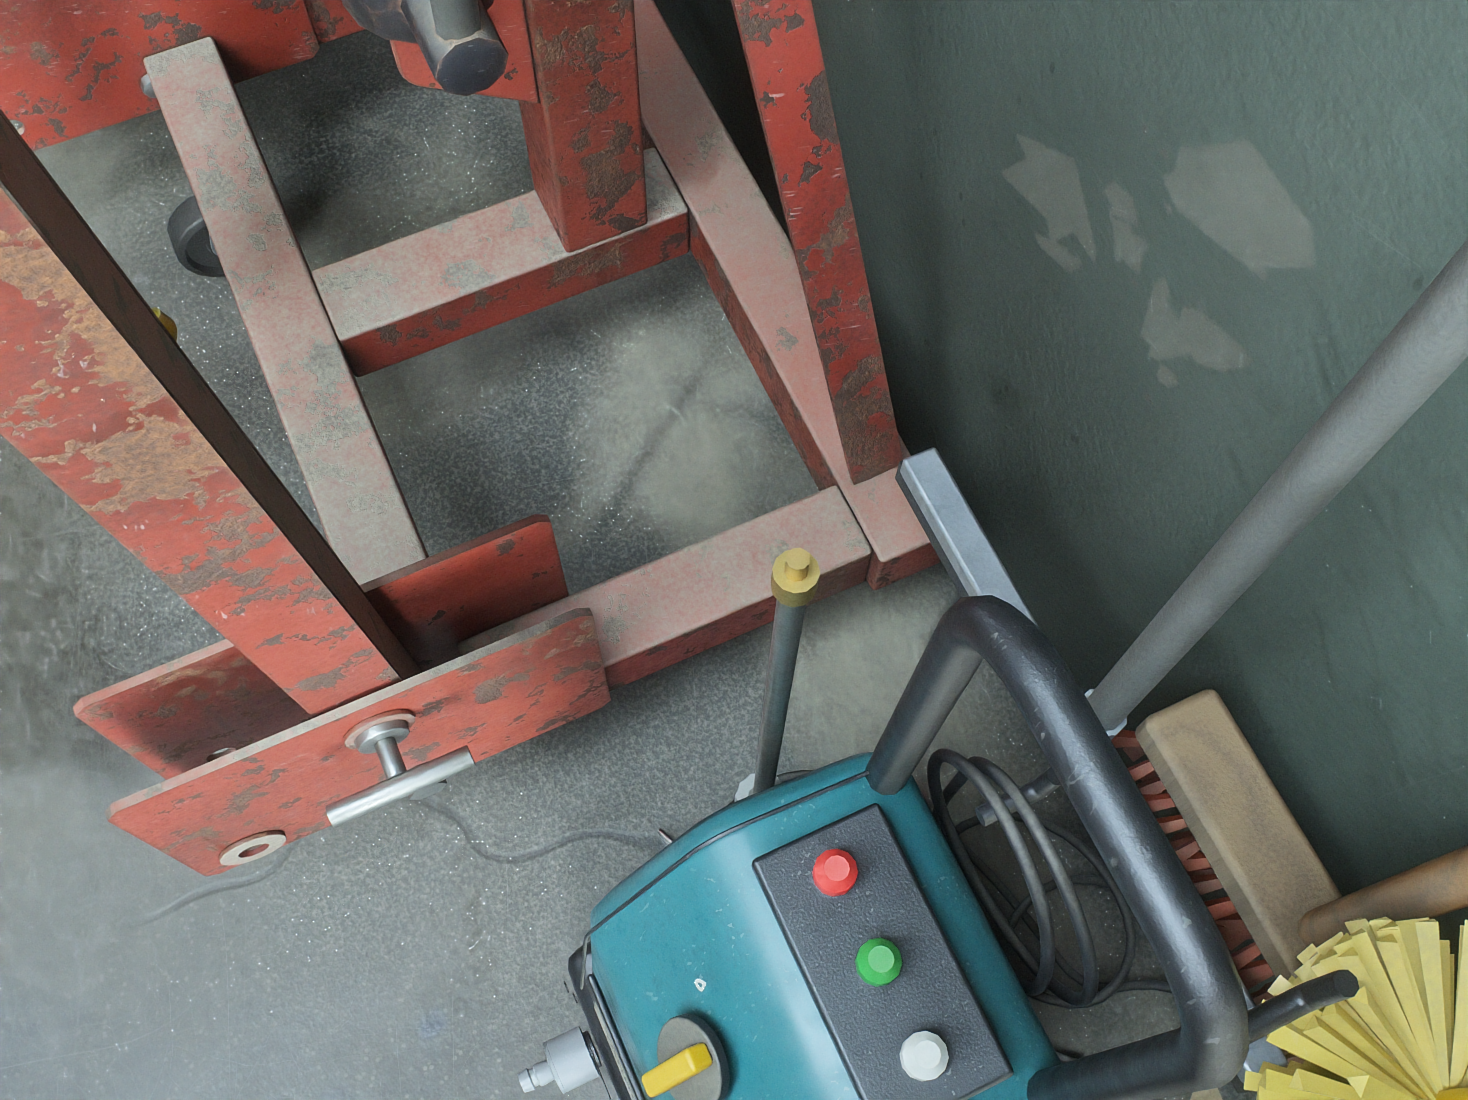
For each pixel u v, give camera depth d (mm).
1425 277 584
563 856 1138
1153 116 719
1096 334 865
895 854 707
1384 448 652
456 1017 1091
